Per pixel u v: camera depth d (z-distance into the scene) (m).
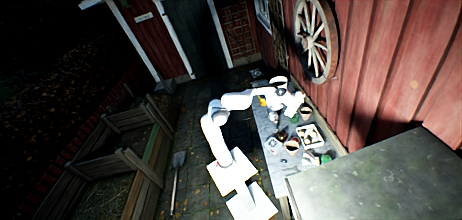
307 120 1.807
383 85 0.812
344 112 1.230
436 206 0.521
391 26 0.688
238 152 1.705
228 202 2.238
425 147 0.623
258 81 3.909
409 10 0.614
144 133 2.951
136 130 3.063
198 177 2.637
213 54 4.648
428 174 0.575
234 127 3.214
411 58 0.643
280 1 1.829
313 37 1.258
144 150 2.639
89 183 2.389
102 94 3.900
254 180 2.378
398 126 0.789
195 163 2.843
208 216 2.186
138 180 2.232
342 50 1.056
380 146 0.698
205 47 4.514
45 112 2.792
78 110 3.469
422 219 0.519
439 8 0.511
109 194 2.080
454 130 0.562
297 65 2.029
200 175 2.654
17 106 2.474
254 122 3.175
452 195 0.516
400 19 0.644
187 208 2.330
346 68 1.064
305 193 0.732
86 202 2.080
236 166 1.559
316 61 1.362
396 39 0.682
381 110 0.894
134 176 2.267
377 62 0.809
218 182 1.526
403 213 0.549
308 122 1.785
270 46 3.282
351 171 0.696
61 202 2.042
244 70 4.666
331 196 0.677
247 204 1.962
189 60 4.686
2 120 2.366
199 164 2.809
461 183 0.520
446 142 0.598
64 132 2.935
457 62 0.503
